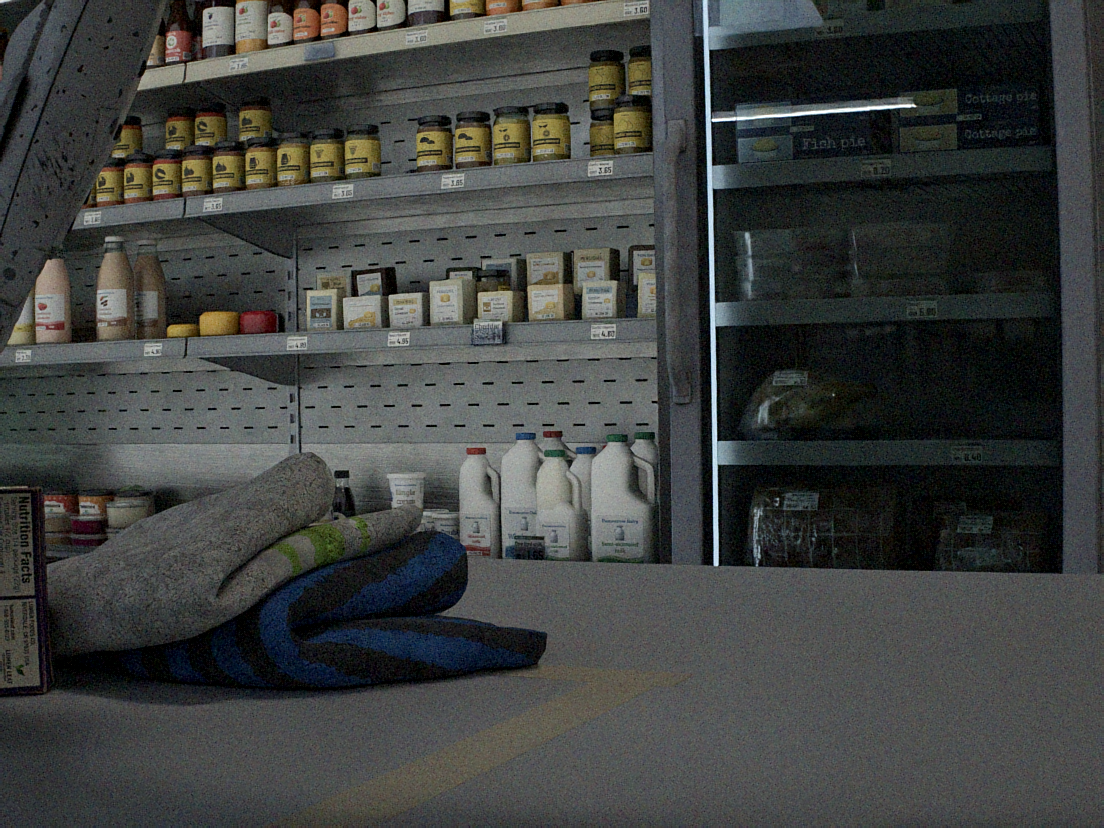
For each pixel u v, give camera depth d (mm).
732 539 2679
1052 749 409
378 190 3087
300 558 527
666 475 2621
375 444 3601
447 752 427
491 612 706
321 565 542
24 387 4077
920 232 2328
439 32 3016
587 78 3336
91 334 3964
